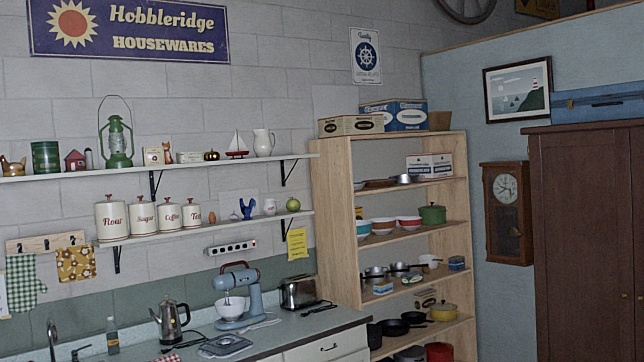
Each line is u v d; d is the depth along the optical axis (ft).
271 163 10.584
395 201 12.717
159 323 8.661
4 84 7.659
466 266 12.545
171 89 9.285
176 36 9.329
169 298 9.263
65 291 8.195
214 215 9.478
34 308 7.913
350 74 11.881
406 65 13.019
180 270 9.392
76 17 8.278
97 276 8.502
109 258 8.623
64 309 8.183
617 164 7.879
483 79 11.728
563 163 8.631
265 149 9.862
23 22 7.808
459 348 12.952
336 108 11.628
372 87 12.302
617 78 9.422
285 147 10.793
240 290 10.147
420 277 11.478
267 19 10.518
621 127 7.841
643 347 7.778
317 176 10.954
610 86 8.090
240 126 10.147
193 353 8.215
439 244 13.191
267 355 8.150
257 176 10.383
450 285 13.014
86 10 8.372
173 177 9.313
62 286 8.167
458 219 12.616
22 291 7.598
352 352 9.461
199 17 9.601
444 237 13.034
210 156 9.286
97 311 8.498
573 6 18.438
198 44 9.592
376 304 12.332
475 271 12.542
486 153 11.971
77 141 8.312
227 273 9.404
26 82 7.845
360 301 10.232
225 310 9.216
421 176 12.240
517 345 11.740
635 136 7.621
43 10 7.974
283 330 9.026
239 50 10.128
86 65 8.390
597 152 8.142
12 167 7.249
